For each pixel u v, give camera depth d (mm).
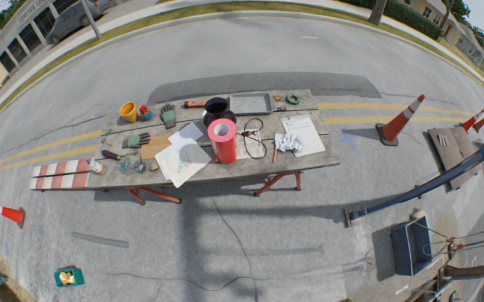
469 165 575
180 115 1288
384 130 2037
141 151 1150
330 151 1117
